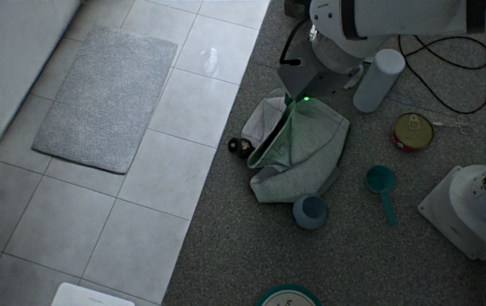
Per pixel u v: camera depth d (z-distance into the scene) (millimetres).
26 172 1711
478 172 707
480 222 672
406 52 891
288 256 720
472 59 888
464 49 898
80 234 1618
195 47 1968
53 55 1935
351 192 768
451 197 689
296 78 578
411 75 869
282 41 896
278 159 710
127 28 2003
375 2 418
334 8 461
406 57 886
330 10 466
